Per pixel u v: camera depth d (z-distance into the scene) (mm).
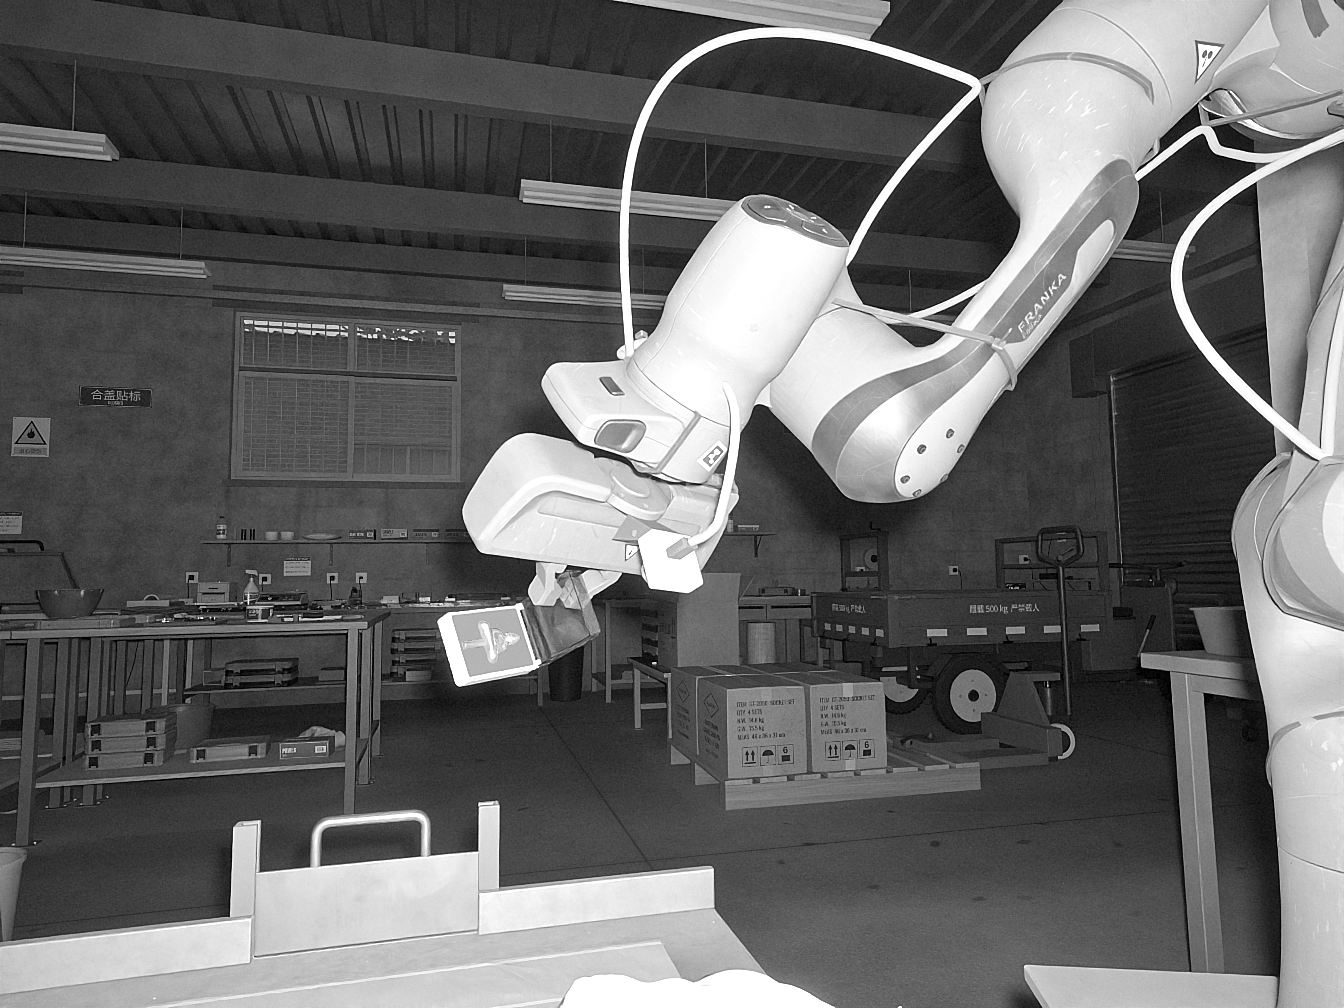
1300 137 605
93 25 4210
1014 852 2988
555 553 582
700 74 4877
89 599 4349
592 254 7542
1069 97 526
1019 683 4511
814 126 5156
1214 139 613
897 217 6885
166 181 5804
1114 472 7498
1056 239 513
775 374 543
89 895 2717
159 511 6746
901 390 508
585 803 3706
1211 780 3991
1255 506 564
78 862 3043
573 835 3247
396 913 831
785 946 2253
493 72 4689
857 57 4790
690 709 4184
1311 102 554
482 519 543
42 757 3812
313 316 7253
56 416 6628
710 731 3852
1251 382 6303
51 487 6578
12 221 6585
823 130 5169
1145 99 529
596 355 7740
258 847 811
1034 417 8660
